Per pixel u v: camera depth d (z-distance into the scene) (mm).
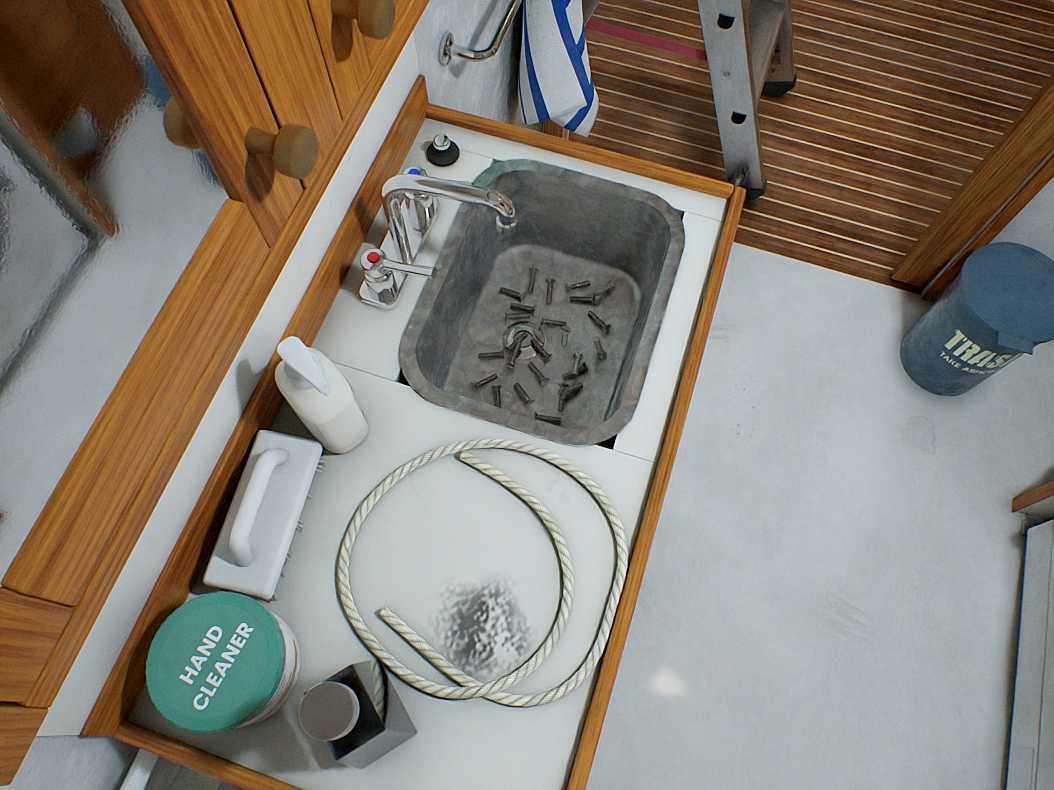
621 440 823
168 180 340
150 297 353
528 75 1300
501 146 978
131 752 756
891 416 1771
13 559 315
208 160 364
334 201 824
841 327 1862
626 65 2189
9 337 279
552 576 765
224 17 333
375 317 877
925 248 1774
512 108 1469
